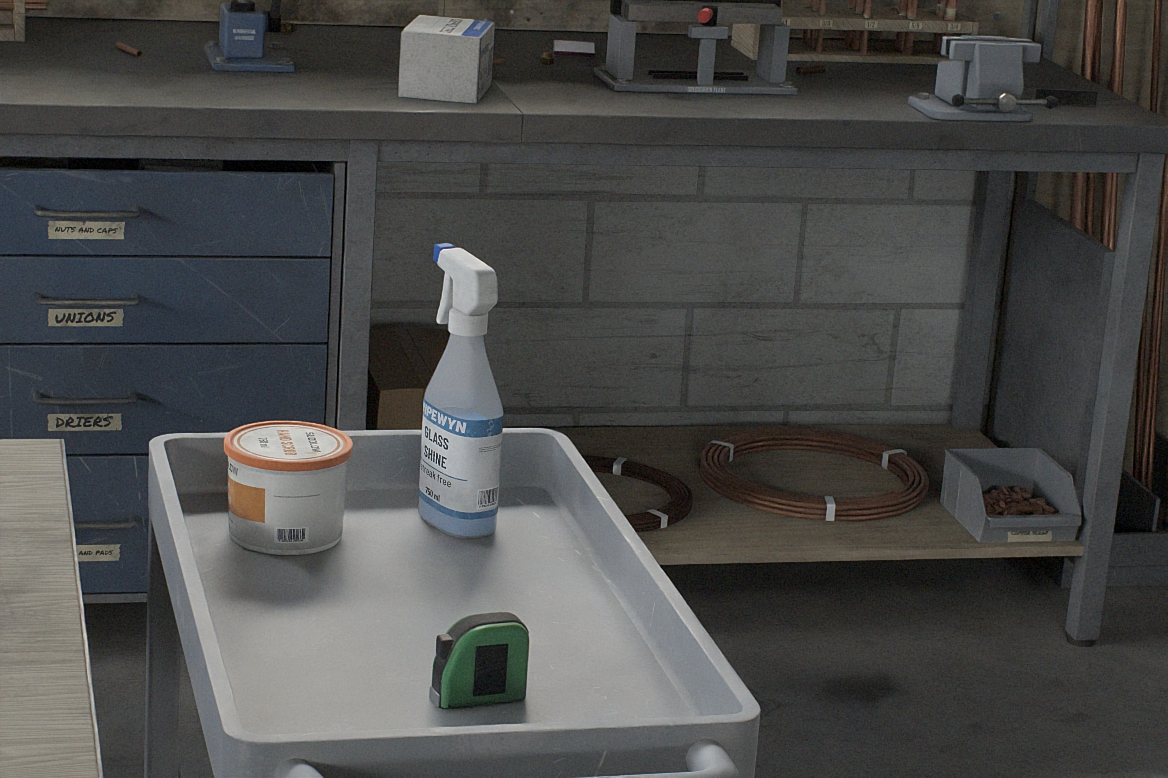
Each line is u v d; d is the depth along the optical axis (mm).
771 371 4837
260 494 2409
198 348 3879
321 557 2429
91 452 3892
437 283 4638
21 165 3990
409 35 3868
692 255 4731
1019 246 4804
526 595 2375
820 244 4780
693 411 4829
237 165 4340
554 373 4742
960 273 4862
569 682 2198
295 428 2488
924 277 4848
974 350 4836
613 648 2273
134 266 3818
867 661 4264
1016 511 4387
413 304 4642
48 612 2224
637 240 4698
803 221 4760
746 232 4741
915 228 4813
